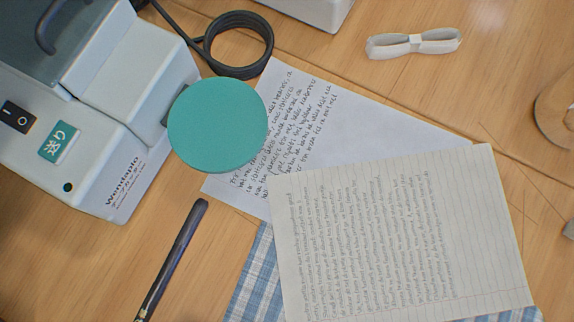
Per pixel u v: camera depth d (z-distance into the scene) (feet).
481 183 1.329
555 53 1.436
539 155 1.347
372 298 1.256
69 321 1.288
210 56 1.410
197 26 1.530
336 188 1.349
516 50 1.445
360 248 1.293
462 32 1.472
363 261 1.282
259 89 1.449
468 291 1.245
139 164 1.219
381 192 1.339
